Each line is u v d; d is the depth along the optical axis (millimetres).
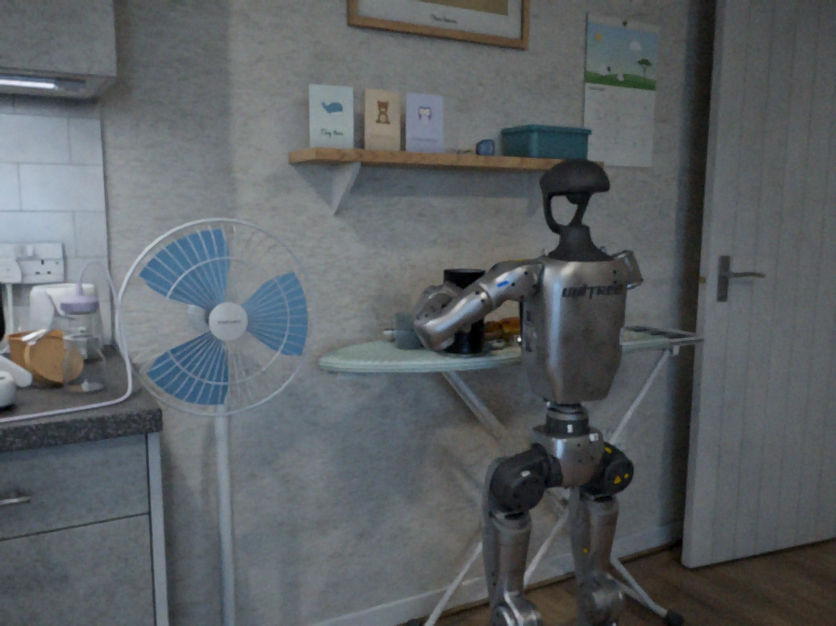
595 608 1599
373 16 1868
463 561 2254
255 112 1766
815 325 2562
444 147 2033
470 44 2030
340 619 2050
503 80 2098
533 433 1537
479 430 2219
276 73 1778
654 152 2422
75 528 1136
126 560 1180
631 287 1531
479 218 2119
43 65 1251
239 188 1771
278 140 1802
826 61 2415
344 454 2004
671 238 2513
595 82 2253
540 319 1428
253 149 1775
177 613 1833
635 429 2549
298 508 1958
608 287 1443
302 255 1871
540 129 1973
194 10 1669
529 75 2140
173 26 1651
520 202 2183
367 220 1947
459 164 1854
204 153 1720
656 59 2362
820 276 2538
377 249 1973
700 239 2585
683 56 2430
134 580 1191
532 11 2116
